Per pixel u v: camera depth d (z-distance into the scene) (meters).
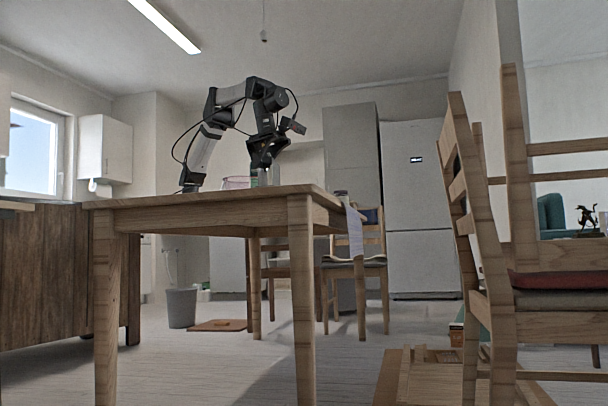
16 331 1.911
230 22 3.425
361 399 1.431
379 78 4.705
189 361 2.029
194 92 4.880
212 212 1.215
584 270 0.754
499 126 2.340
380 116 4.788
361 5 3.263
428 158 3.930
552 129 4.348
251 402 1.443
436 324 2.719
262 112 1.162
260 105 1.164
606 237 0.792
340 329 2.688
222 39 3.693
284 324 2.952
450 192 1.141
